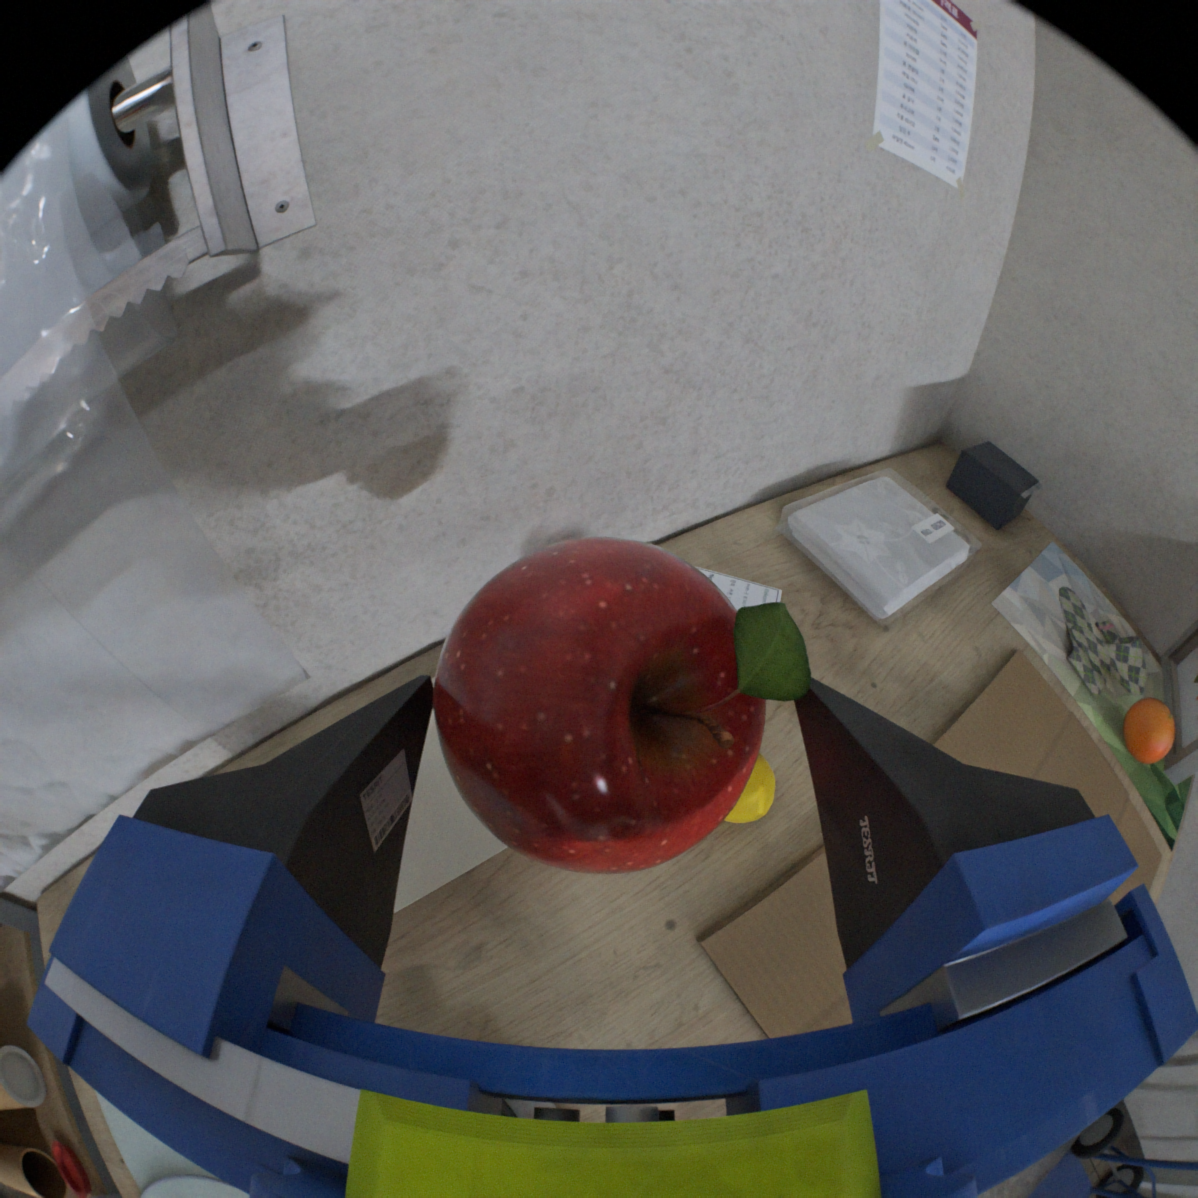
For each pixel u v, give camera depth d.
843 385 0.463
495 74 0.101
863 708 0.088
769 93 0.144
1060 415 0.449
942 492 0.585
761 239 0.270
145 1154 0.138
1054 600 0.476
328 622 0.363
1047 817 0.052
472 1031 0.276
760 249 0.278
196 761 0.364
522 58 0.095
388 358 0.235
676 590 0.095
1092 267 0.237
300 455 0.249
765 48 0.103
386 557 0.353
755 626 0.096
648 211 0.223
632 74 0.121
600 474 0.409
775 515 0.537
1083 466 0.457
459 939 0.312
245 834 0.052
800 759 0.380
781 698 0.093
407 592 0.392
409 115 0.108
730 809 0.105
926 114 0.150
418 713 0.099
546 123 0.143
